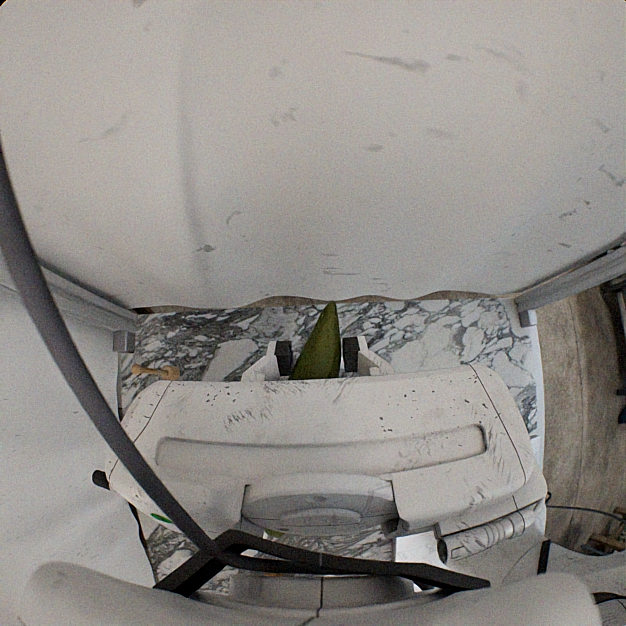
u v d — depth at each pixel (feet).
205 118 0.307
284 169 0.445
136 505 0.238
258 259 0.842
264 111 0.314
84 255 0.603
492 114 0.287
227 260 0.775
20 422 0.437
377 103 0.296
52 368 0.649
